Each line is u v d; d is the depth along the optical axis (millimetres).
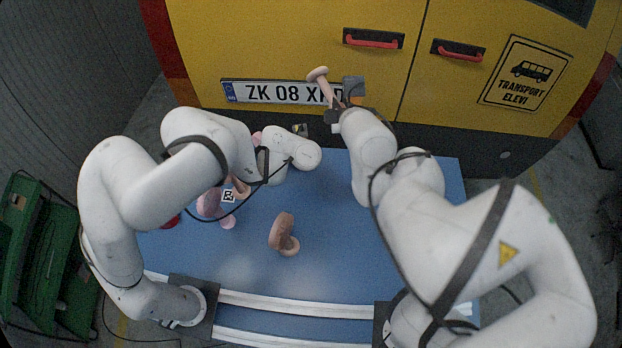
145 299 408
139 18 2039
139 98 2306
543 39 599
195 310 620
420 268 189
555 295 142
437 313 174
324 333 665
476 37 666
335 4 659
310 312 665
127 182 269
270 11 696
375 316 648
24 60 911
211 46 819
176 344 1208
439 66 784
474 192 1726
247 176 526
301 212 875
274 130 598
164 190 290
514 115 906
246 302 679
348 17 689
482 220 182
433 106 937
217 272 763
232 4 681
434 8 620
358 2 645
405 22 675
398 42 731
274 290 736
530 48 635
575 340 103
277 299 685
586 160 1856
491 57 711
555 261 148
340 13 681
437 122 1007
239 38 785
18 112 954
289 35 762
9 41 715
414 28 686
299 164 604
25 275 891
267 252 801
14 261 623
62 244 1045
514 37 623
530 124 933
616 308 992
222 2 676
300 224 852
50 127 1274
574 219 1534
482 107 901
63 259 978
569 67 649
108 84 1837
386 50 767
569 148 1940
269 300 684
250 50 823
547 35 582
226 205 891
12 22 677
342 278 754
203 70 916
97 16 1501
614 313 975
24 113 1011
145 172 285
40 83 1111
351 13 677
